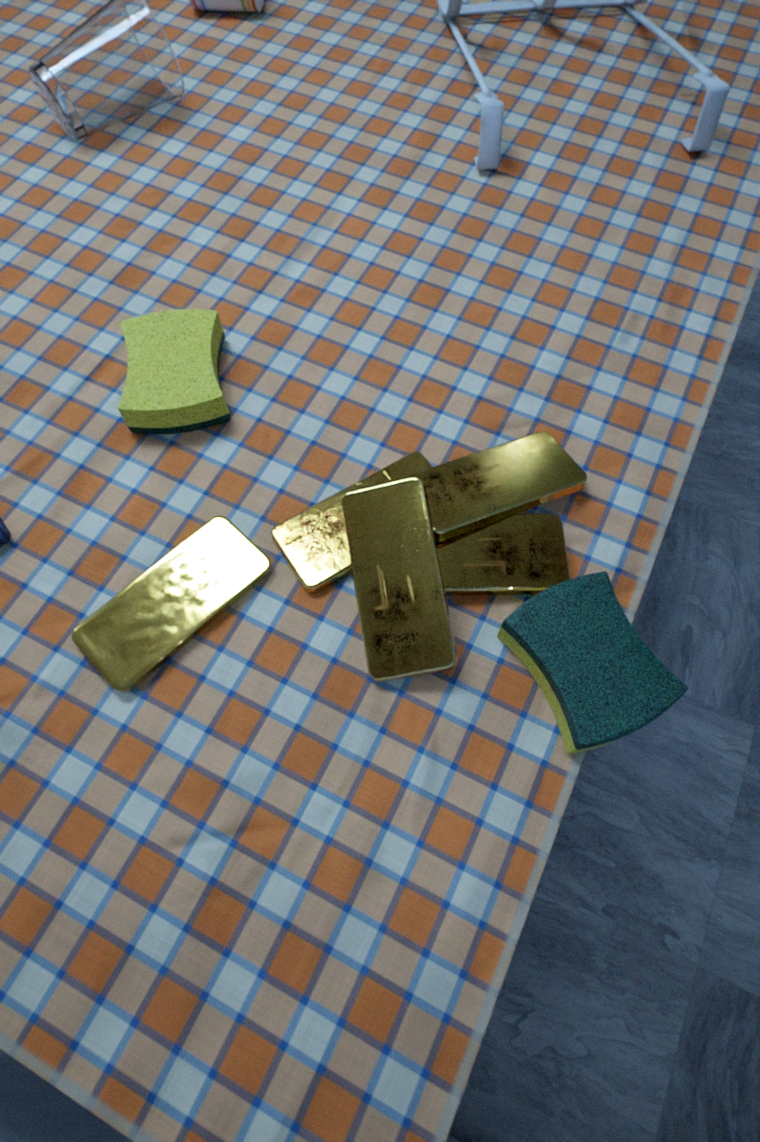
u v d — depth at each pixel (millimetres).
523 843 344
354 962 321
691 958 1038
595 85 633
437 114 614
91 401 470
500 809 351
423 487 390
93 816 350
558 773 359
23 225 549
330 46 663
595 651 360
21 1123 482
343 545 410
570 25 678
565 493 421
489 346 491
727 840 1112
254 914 330
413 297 513
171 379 443
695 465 1437
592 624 367
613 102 621
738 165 581
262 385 475
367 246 538
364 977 318
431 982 317
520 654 380
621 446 452
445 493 408
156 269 527
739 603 1297
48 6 696
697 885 1082
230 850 343
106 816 350
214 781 357
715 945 1045
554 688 356
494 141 553
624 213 554
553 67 646
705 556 1342
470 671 384
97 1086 300
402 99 624
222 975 319
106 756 363
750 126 605
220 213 555
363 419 462
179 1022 311
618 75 640
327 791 355
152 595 396
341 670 384
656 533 423
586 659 358
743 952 1041
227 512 430
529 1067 978
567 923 1059
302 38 669
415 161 584
